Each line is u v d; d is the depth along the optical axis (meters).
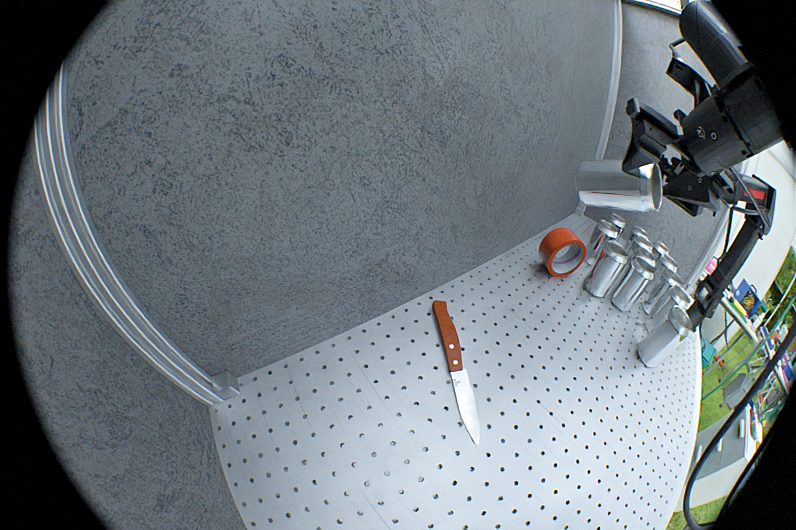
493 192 0.341
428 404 0.240
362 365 0.278
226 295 0.178
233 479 0.128
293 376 0.253
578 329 0.324
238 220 0.154
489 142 0.272
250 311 0.204
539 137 0.334
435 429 0.216
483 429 0.213
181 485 0.060
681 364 0.216
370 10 0.105
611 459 0.143
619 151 0.528
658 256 0.388
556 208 0.578
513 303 0.374
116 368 0.065
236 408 0.201
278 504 0.122
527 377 0.264
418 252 0.315
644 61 0.254
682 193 0.116
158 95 0.058
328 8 0.089
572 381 0.250
